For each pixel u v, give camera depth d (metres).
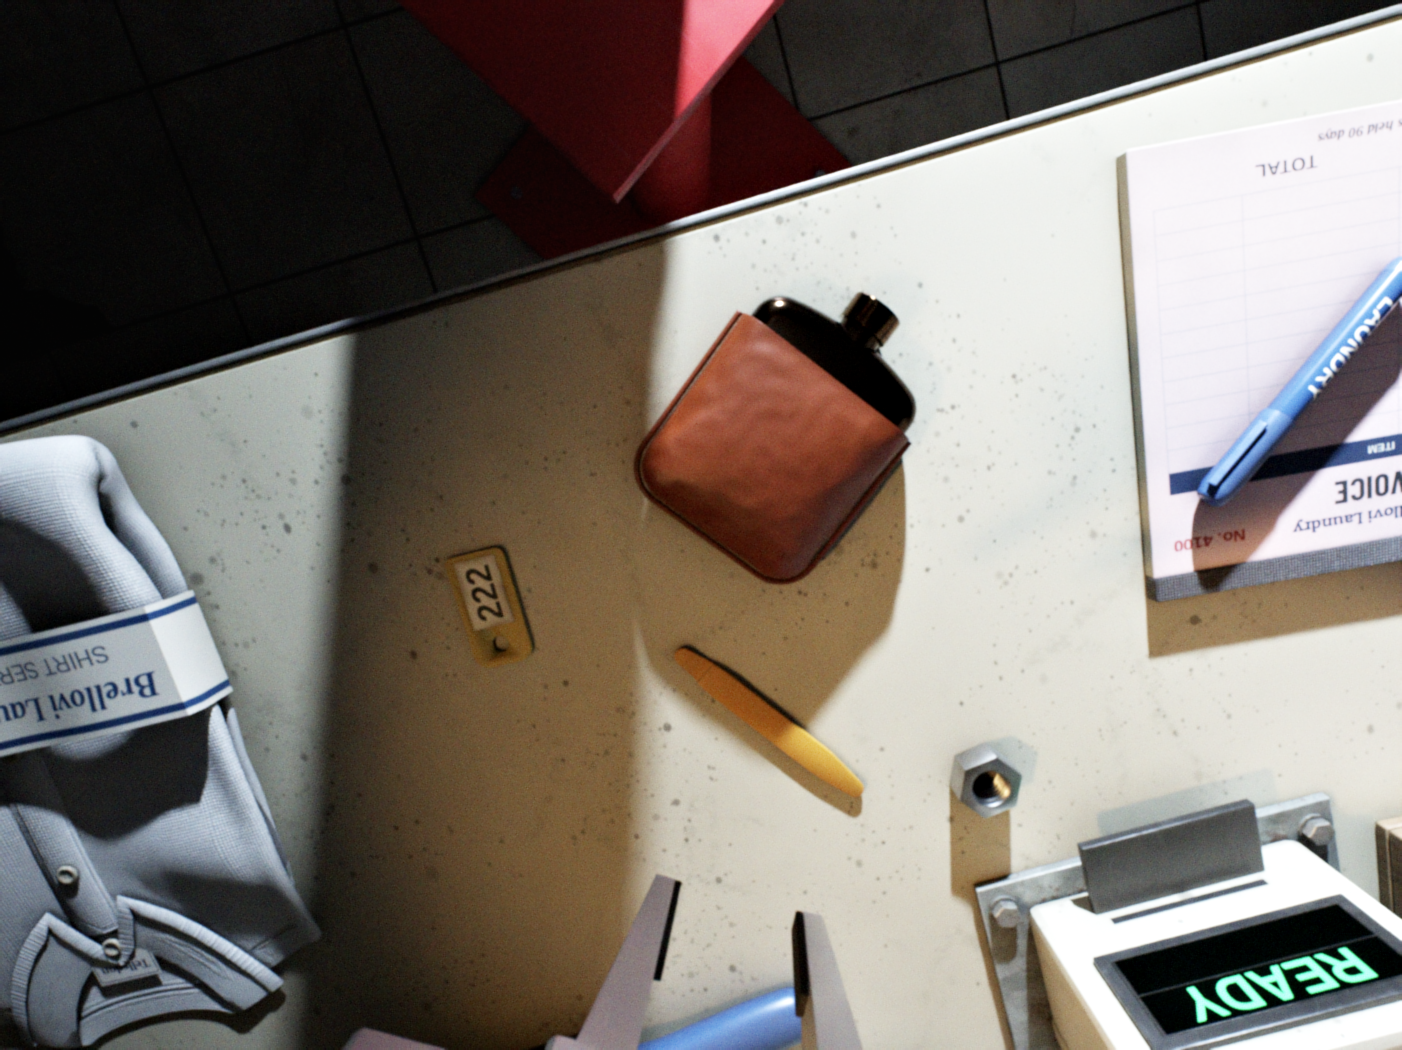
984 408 0.346
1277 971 0.309
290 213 1.163
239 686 0.364
